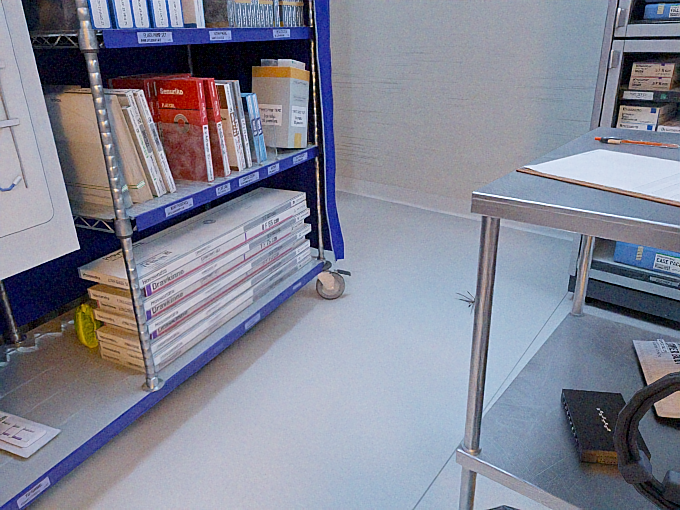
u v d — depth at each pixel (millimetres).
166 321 1525
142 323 1393
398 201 3615
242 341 2038
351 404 1680
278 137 1913
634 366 1103
